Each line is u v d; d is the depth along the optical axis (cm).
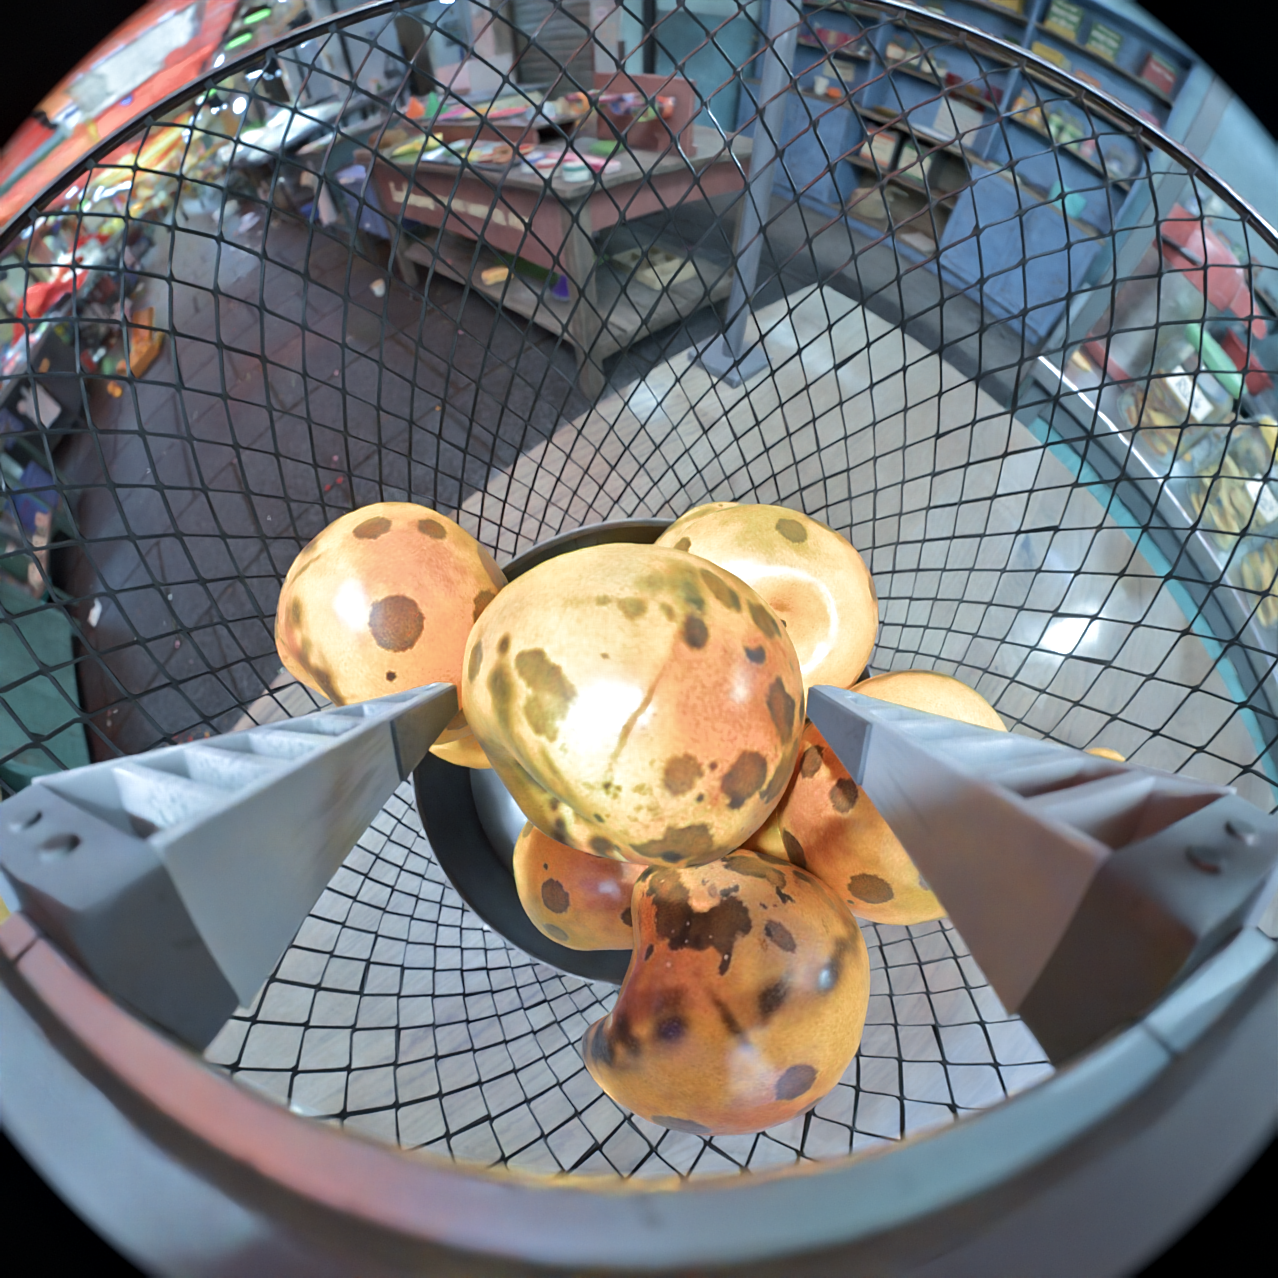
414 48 309.0
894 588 33.6
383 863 27.1
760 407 39.3
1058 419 43.6
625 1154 20.2
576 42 123.1
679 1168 19.7
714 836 7.4
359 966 24.5
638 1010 7.6
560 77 6.8
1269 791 24.9
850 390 40.6
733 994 7.3
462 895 19.3
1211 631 36.5
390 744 6.9
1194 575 35.9
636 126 79.8
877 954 25.1
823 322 44.4
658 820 7.0
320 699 30.6
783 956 7.8
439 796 23.5
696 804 7.1
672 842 7.2
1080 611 33.2
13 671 69.1
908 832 5.6
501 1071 22.5
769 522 13.5
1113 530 36.6
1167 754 28.4
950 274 182.5
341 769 5.4
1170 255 20.1
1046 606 33.3
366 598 9.8
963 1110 19.6
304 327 9.4
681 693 7.1
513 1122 21.0
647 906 9.5
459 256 152.0
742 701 7.4
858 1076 8.5
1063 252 119.2
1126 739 29.2
